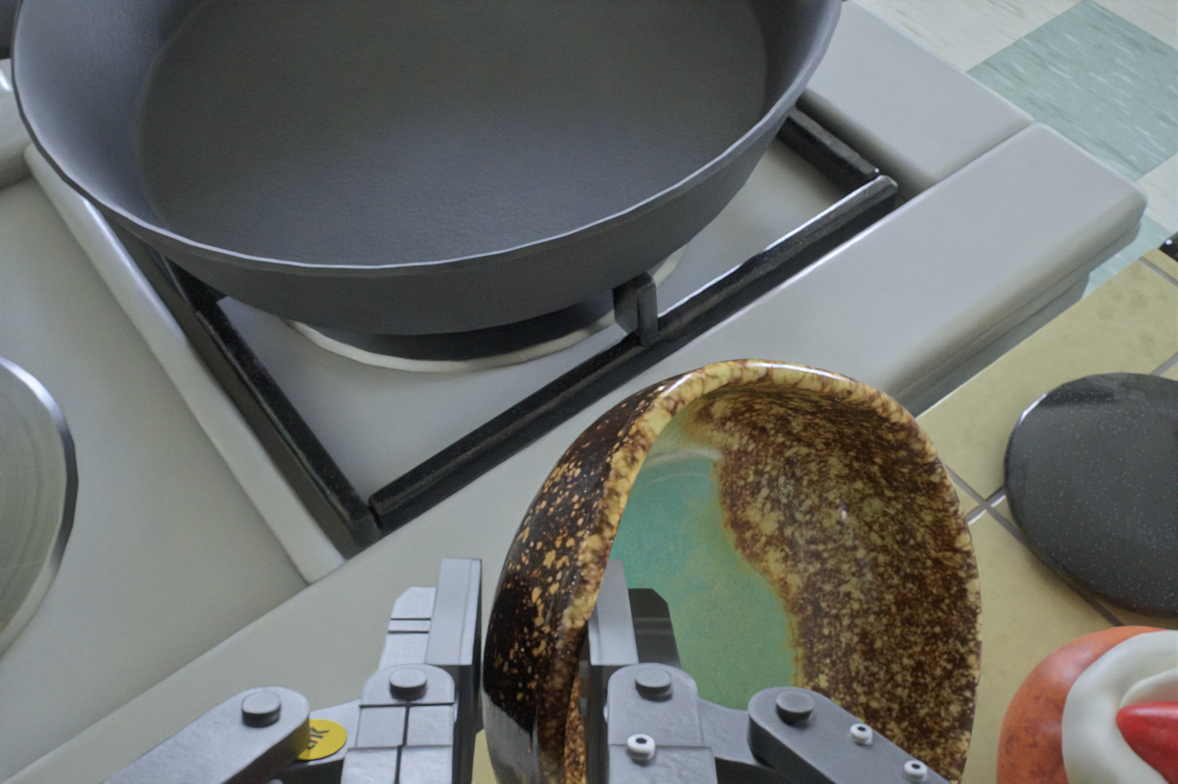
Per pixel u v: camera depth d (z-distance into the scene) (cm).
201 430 39.4
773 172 44.7
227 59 43.3
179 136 41.0
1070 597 32.7
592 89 41.1
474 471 37.1
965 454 35.6
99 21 41.1
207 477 38.3
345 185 39.1
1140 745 23.8
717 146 39.1
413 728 15.2
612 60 41.9
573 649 18.1
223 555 36.6
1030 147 42.6
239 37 44.0
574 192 38.3
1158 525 32.5
